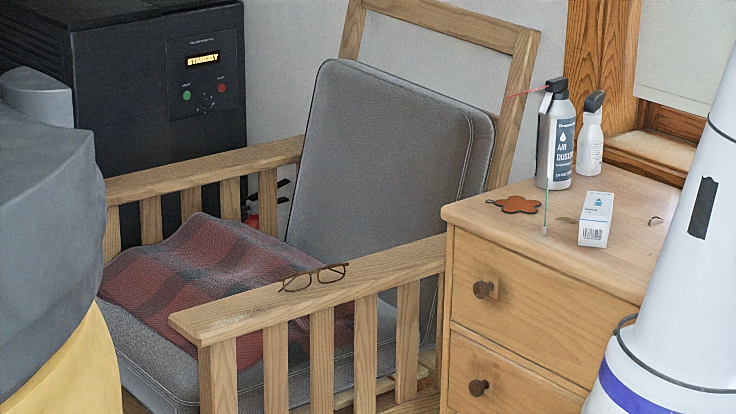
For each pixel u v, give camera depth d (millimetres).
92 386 1365
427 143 2600
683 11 2420
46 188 1171
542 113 2319
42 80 1558
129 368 2455
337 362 2473
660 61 2487
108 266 2736
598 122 2398
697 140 2528
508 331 2237
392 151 2677
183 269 2649
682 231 1335
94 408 1354
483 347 2300
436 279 2604
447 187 2566
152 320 2546
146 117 3143
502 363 2268
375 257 2436
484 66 2738
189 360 2419
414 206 2629
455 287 2317
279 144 3009
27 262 1156
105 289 2664
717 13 2365
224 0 3188
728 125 1277
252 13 3337
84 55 2986
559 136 2318
